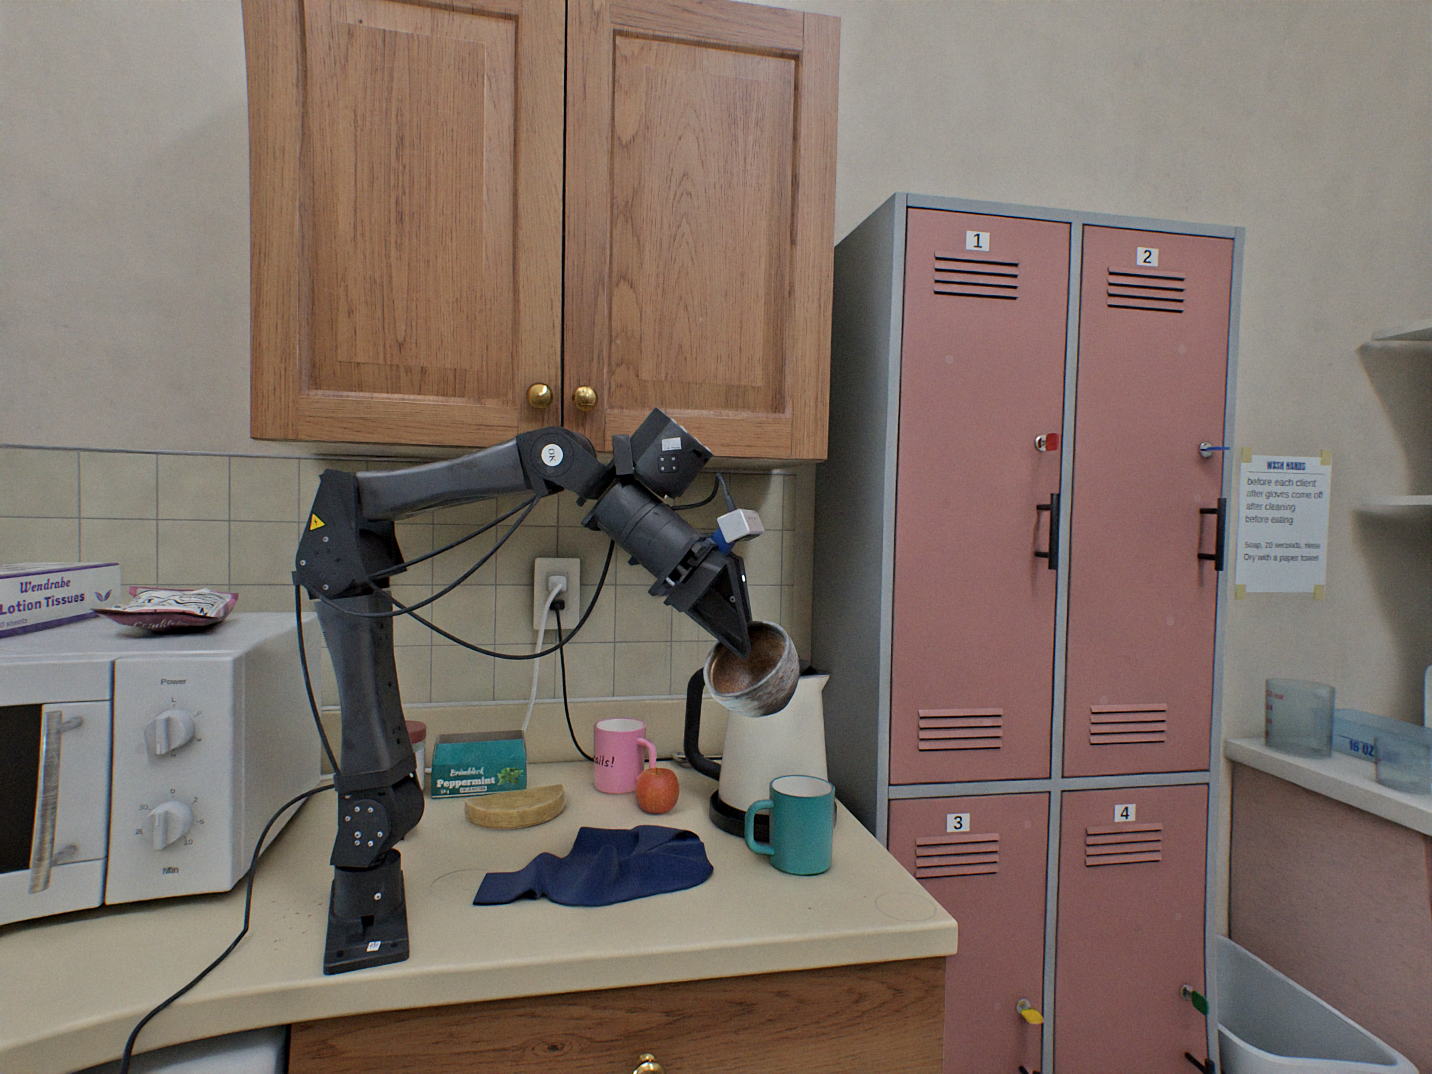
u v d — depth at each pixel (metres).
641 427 0.787
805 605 1.485
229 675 0.877
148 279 1.250
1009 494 1.210
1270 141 1.643
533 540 1.371
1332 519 1.711
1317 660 1.717
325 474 0.805
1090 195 1.569
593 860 0.937
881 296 1.195
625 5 1.086
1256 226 1.646
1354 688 1.737
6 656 0.865
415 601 1.337
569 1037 0.823
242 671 0.908
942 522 1.190
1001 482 1.206
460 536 1.347
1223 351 1.274
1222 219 1.630
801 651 1.487
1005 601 1.215
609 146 1.090
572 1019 0.823
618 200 1.101
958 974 1.222
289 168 1.011
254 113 1.001
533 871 0.932
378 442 1.044
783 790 1.046
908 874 0.994
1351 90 1.670
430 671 1.346
